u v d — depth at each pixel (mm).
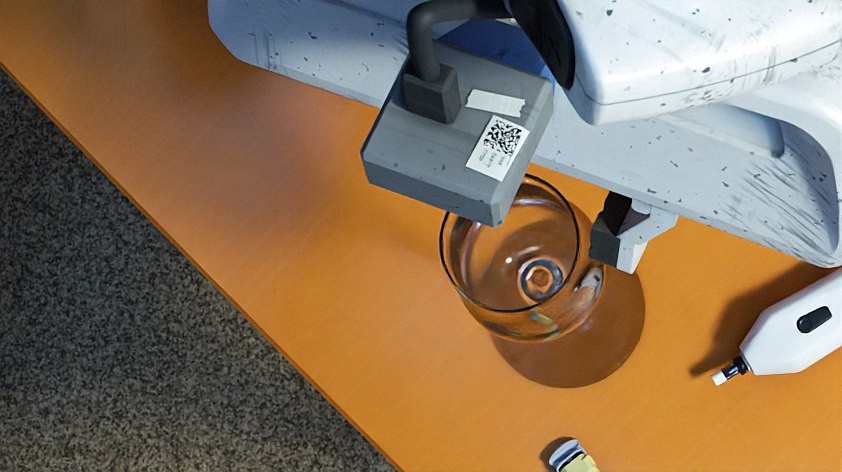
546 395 734
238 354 1476
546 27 418
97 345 1476
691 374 735
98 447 1473
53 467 1473
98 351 1476
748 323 736
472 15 423
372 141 446
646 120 506
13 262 1478
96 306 1477
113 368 1475
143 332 1476
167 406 1474
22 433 1473
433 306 735
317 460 1473
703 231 737
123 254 1479
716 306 736
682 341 735
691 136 506
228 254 736
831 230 515
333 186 737
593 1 406
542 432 734
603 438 734
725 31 412
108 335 1476
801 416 734
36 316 1477
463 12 419
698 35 410
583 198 737
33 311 1477
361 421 734
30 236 1479
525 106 451
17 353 1476
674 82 411
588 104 411
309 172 737
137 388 1475
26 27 739
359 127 738
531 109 451
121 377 1475
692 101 419
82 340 1476
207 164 737
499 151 447
